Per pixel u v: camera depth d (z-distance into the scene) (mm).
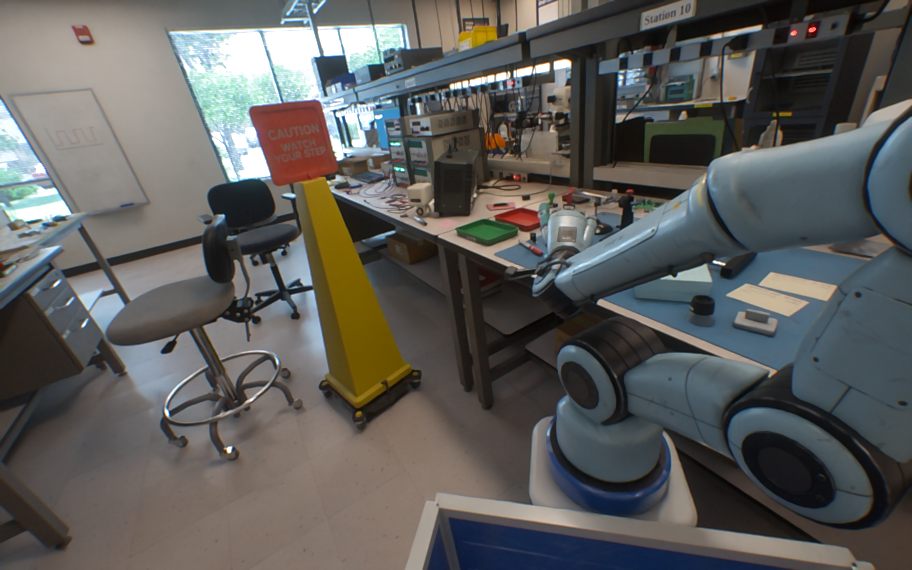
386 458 1478
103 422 1903
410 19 5429
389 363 1685
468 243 1200
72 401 2102
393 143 2093
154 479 1536
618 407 494
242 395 1737
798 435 298
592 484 564
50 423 1952
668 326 674
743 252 327
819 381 291
